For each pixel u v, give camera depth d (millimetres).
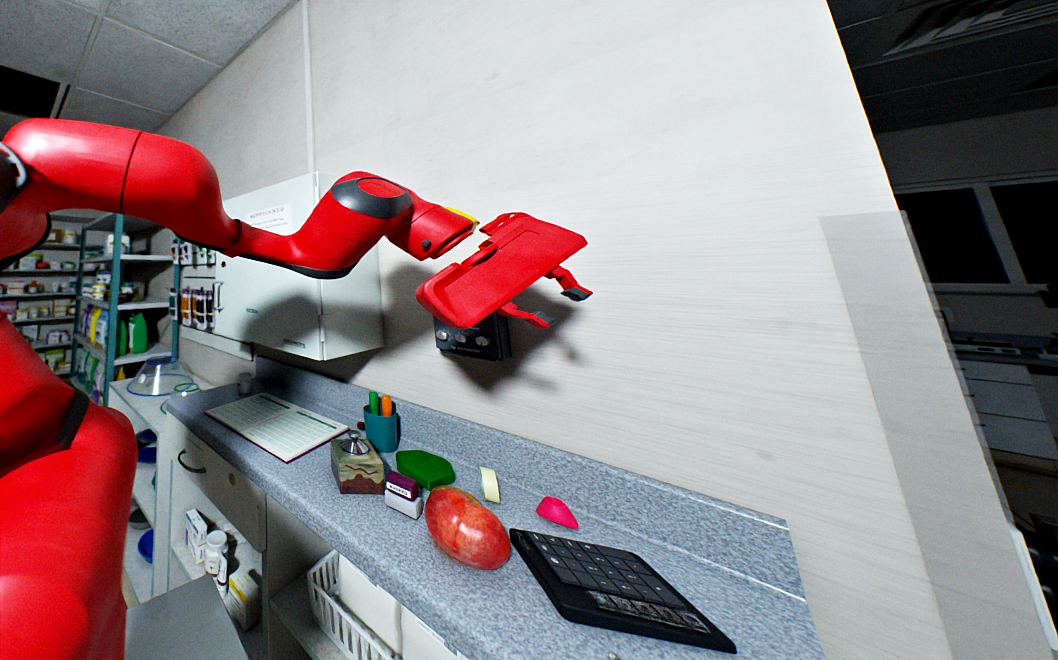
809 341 395
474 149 704
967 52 1513
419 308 763
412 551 442
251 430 763
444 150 753
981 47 1479
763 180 430
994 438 1812
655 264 494
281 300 785
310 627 552
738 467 424
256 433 749
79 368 2071
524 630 344
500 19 688
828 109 400
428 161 779
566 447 550
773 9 436
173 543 912
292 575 638
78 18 1291
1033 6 1256
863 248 376
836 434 378
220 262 1020
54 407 272
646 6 526
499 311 370
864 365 369
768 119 431
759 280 425
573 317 559
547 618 356
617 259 525
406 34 856
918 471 343
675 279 478
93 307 2098
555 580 383
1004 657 308
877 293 367
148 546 1187
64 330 2699
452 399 691
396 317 805
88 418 295
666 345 479
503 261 380
